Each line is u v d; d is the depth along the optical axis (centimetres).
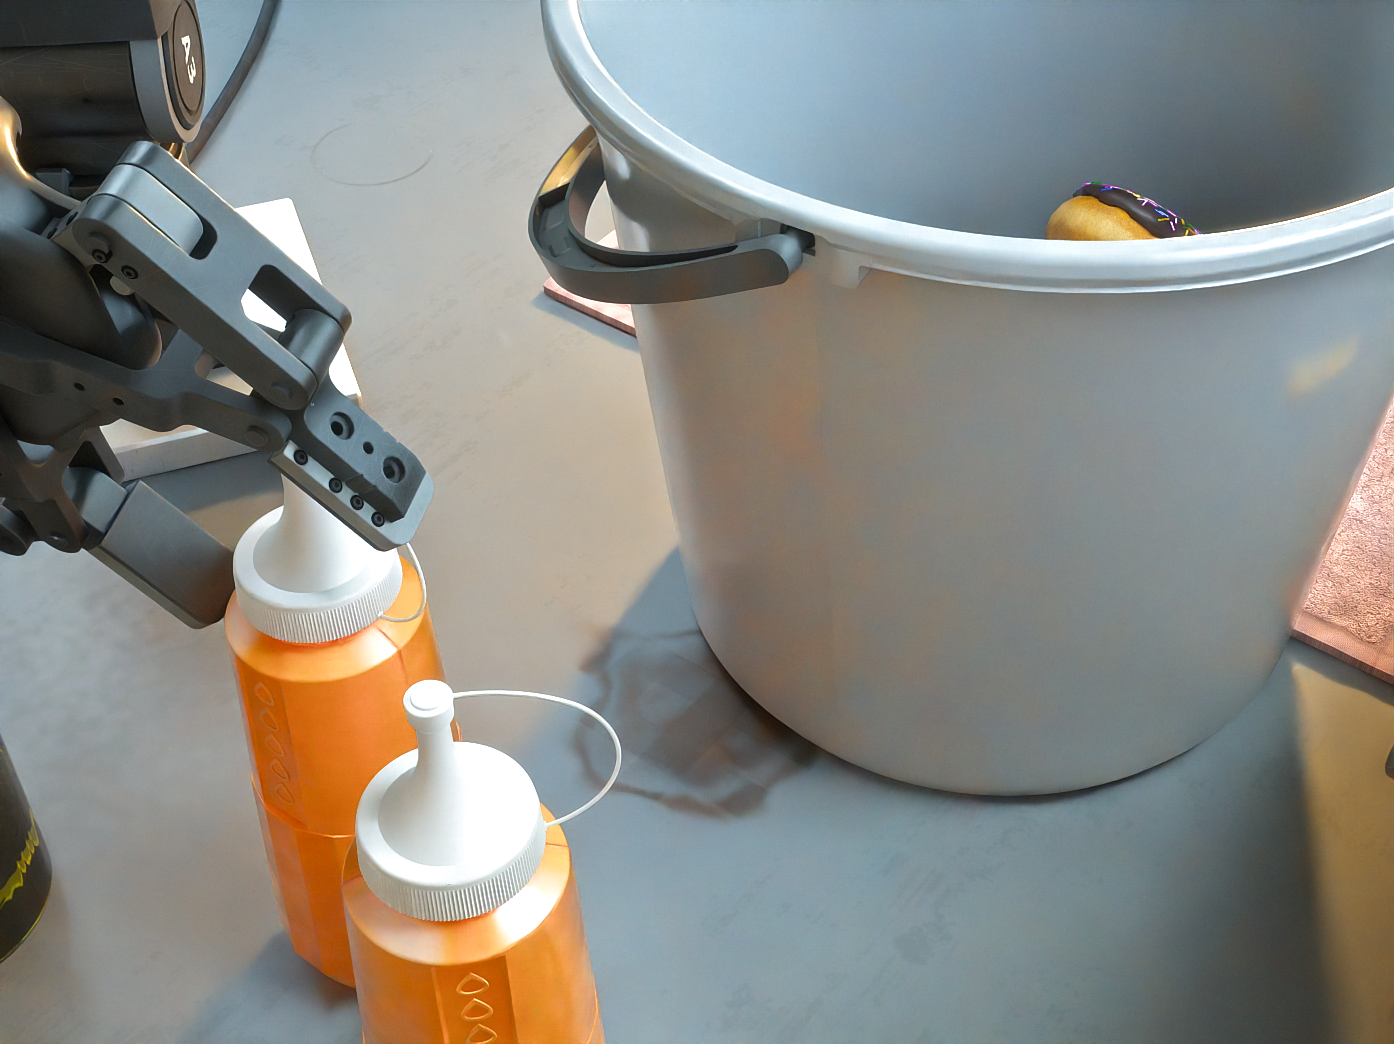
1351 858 60.1
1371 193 61.0
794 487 53.0
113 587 69.6
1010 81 68.6
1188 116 66.8
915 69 68.2
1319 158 63.2
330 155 90.6
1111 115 68.4
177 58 68.2
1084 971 57.2
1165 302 44.3
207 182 89.1
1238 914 58.6
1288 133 64.1
